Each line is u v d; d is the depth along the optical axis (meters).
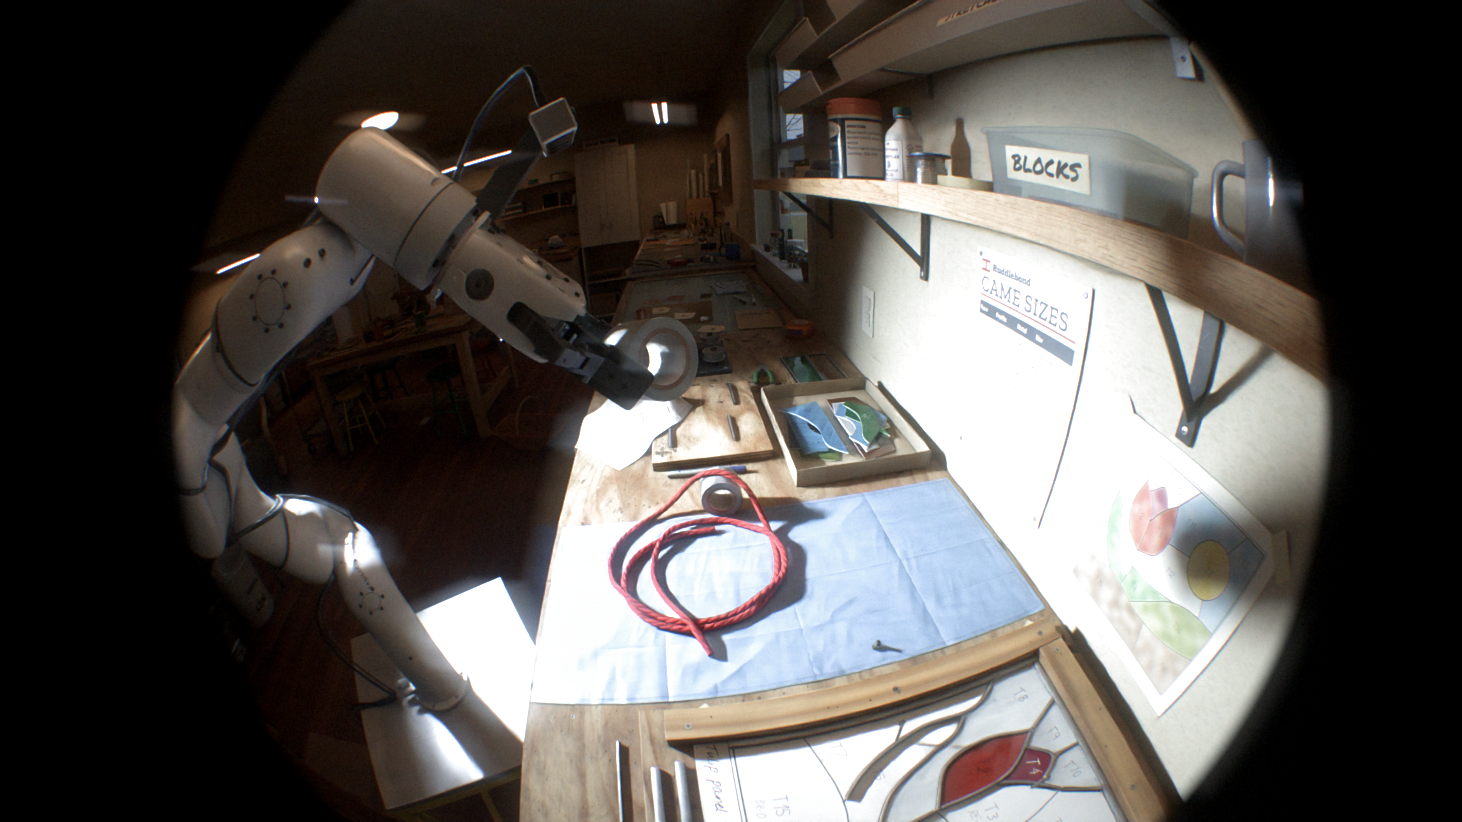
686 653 0.532
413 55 1.351
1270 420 0.196
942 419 0.850
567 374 3.742
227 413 0.217
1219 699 0.200
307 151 1.823
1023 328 0.568
